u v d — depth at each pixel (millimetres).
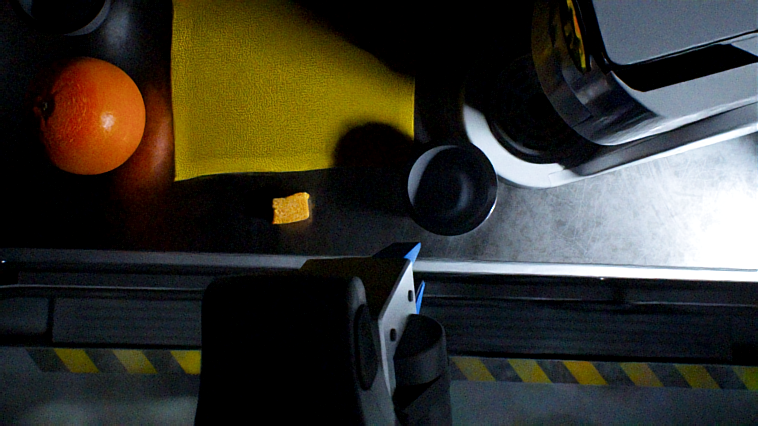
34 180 718
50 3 721
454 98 735
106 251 717
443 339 377
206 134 721
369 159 724
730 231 735
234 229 721
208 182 723
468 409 1670
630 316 1696
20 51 725
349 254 723
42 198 718
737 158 740
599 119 452
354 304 297
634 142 571
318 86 728
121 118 647
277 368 298
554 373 1678
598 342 1689
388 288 372
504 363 1676
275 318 299
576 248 730
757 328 1729
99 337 1657
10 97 722
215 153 720
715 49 397
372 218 726
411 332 384
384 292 368
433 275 1667
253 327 302
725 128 448
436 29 738
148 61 728
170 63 723
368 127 726
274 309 299
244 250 721
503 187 731
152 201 721
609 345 1691
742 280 733
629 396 1682
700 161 738
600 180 734
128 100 654
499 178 712
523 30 702
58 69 643
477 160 683
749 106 436
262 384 302
